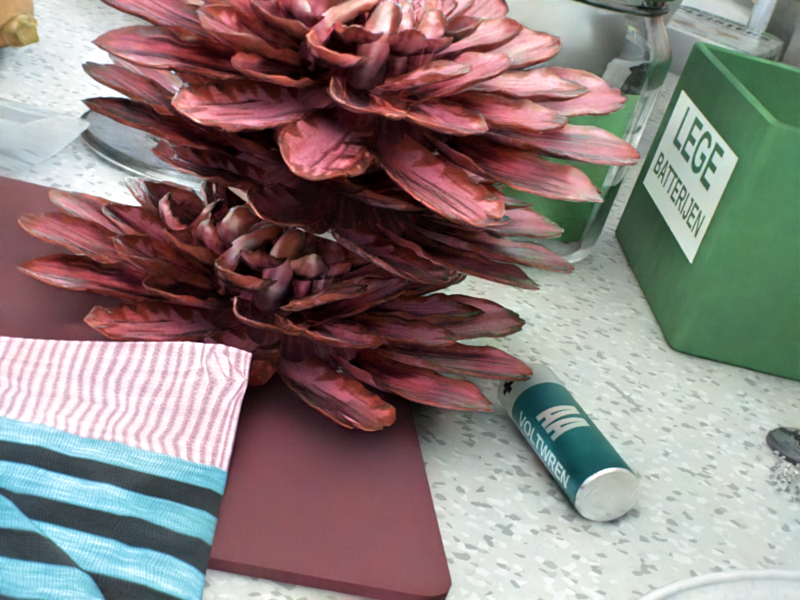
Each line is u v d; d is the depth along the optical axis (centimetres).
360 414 31.7
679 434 38.5
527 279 34.0
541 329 42.6
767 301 43.1
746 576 28.4
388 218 35.4
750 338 43.6
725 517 34.9
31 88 49.8
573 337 42.7
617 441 37.1
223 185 31.9
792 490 37.3
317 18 31.5
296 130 30.3
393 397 35.1
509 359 35.9
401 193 34.4
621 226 52.0
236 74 32.2
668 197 47.8
